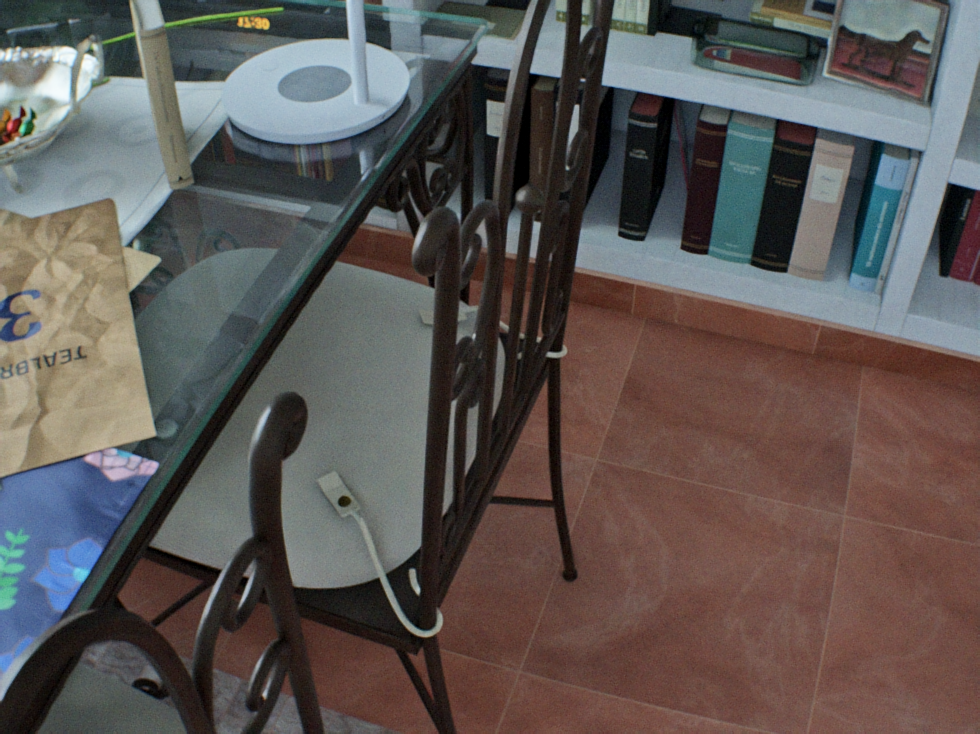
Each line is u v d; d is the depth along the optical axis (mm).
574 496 1625
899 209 1641
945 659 1393
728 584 1505
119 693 834
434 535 842
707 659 1415
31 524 663
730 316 1851
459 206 1940
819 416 1741
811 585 1499
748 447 1694
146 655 409
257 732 576
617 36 1659
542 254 955
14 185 933
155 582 1500
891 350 1782
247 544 502
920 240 1627
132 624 377
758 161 1673
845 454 1680
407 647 959
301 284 852
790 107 1550
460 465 871
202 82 1076
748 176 1697
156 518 722
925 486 1627
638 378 1806
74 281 840
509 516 1598
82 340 790
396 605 954
